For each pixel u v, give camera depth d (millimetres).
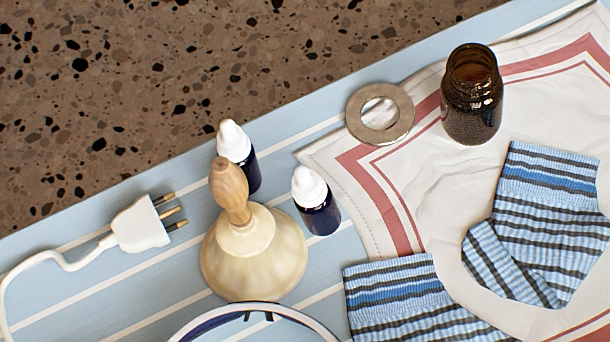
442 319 906
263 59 2046
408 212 960
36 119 2032
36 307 952
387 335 913
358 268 937
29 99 2051
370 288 930
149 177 994
